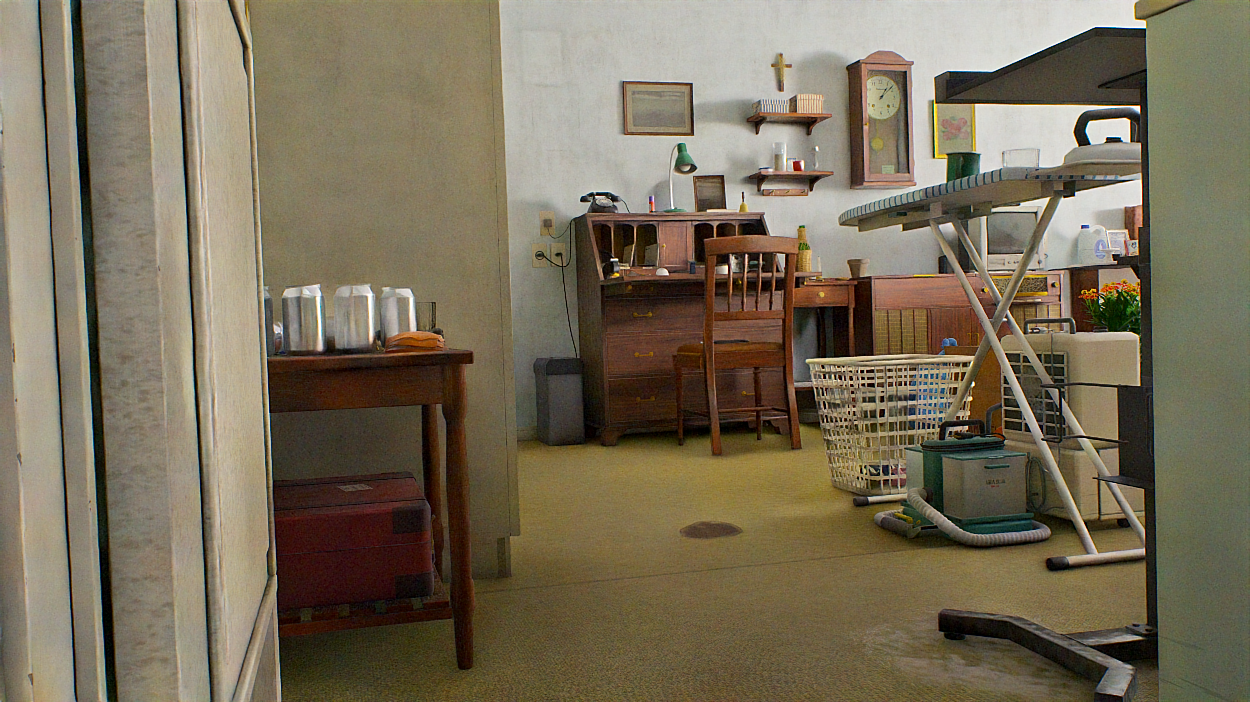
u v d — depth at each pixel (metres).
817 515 2.891
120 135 0.578
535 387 5.151
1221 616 1.103
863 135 5.427
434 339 1.704
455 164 2.252
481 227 2.270
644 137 5.269
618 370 4.758
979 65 5.764
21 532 0.454
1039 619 1.838
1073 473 2.519
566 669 1.660
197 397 0.702
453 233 2.254
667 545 2.568
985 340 2.659
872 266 5.619
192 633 0.644
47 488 0.492
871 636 1.775
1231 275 1.072
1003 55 5.802
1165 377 1.164
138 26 0.580
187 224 0.700
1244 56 1.046
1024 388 2.671
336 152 2.187
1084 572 2.156
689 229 5.112
